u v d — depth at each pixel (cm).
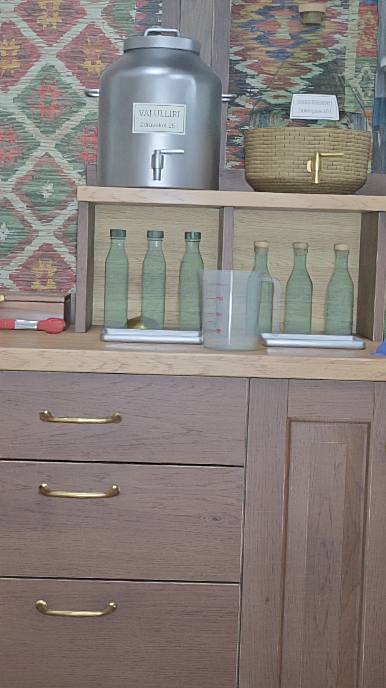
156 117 240.1
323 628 220.2
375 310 248.9
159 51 243.7
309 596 219.6
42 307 250.1
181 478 217.1
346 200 241.8
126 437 216.2
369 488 218.0
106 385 215.3
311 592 219.5
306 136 240.6
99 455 216.4
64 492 212.6
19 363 211.9
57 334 242.4
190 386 215.6
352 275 270.7
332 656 220.7
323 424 217.5
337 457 217.4
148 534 217.9
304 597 219.6
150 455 216.6
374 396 216.5
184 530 217.9
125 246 269.2
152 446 216.4
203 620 219.5
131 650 219.7
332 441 217.2
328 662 220.8
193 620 219.5
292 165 242.0
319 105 241.4
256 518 218.0
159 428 216.2
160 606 219.1
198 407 216.0
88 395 215.4
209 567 218.6
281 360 212.8
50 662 219.7
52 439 216.0
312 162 234.5
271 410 216.3
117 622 219.2
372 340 249.8
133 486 217.0
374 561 219.1
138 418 215.9
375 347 236.2
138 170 241.6
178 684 220.5
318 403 216.3
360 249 269.0
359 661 221.1
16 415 215.5
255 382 215.7
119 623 219.3
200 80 242.5
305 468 217.7
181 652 220.0
